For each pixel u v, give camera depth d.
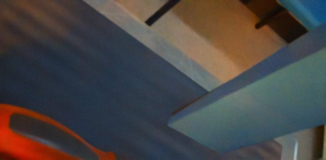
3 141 0.223
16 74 0.262
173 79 0.333
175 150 0.315
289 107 0.116
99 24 0.308
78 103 0.281
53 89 0.273
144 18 1.535
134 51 0.319
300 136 1.859
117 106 0.297
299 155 1.819
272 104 0.117
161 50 0.342
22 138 0.225
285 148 0.395
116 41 0.312
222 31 1.757
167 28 1.586
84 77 0.289
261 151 0.368
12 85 0.259
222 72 1.689
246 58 1.796
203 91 0.348
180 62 0.350
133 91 0.309
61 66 0.281
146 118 0.309
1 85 0.255
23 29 0.273
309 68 0.101
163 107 0.320
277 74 0.106
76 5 0.301
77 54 0.290
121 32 0.317
